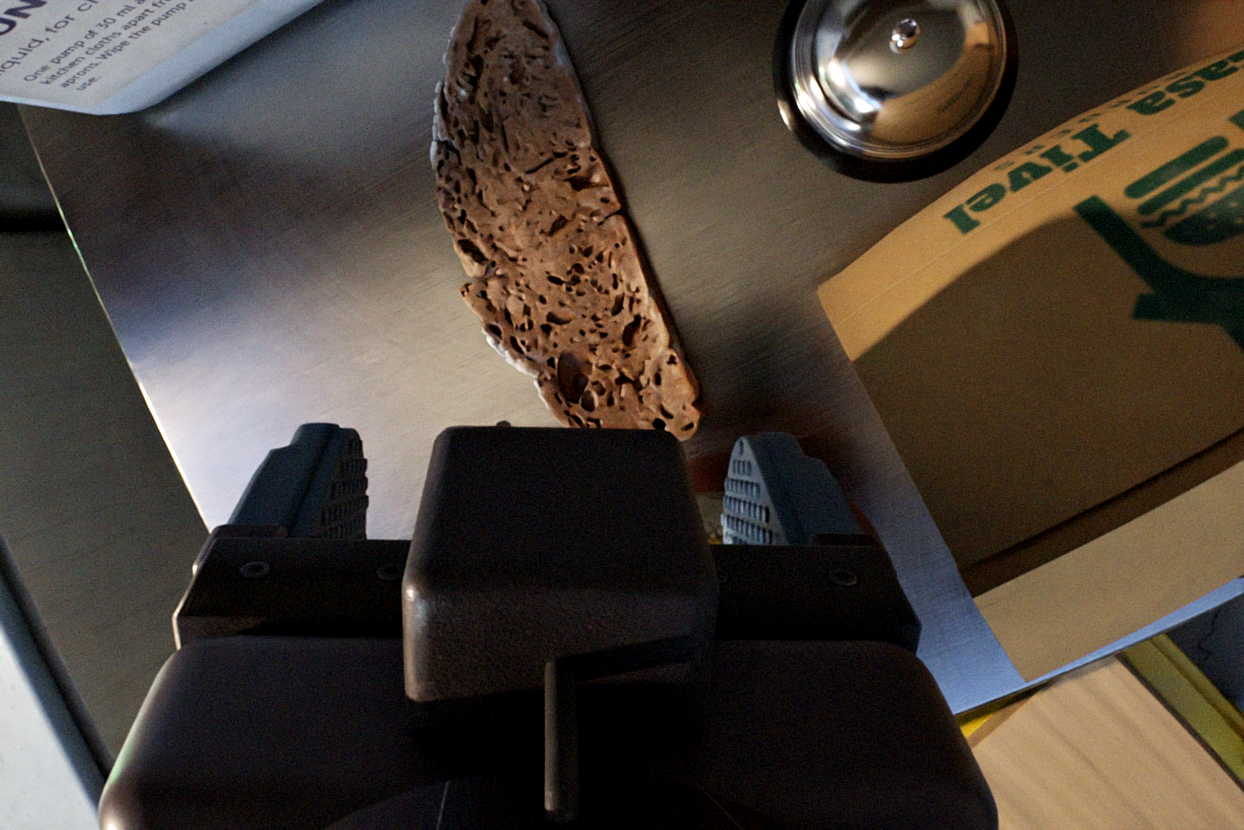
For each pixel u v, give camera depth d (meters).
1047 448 0.194
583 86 0.390
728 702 0.117
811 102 0.351
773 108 0.377
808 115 0.357
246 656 0.120
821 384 0.385
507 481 0.118
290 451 0.183
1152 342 0.196
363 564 0.140
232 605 0.130
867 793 0.106
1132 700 0.429
